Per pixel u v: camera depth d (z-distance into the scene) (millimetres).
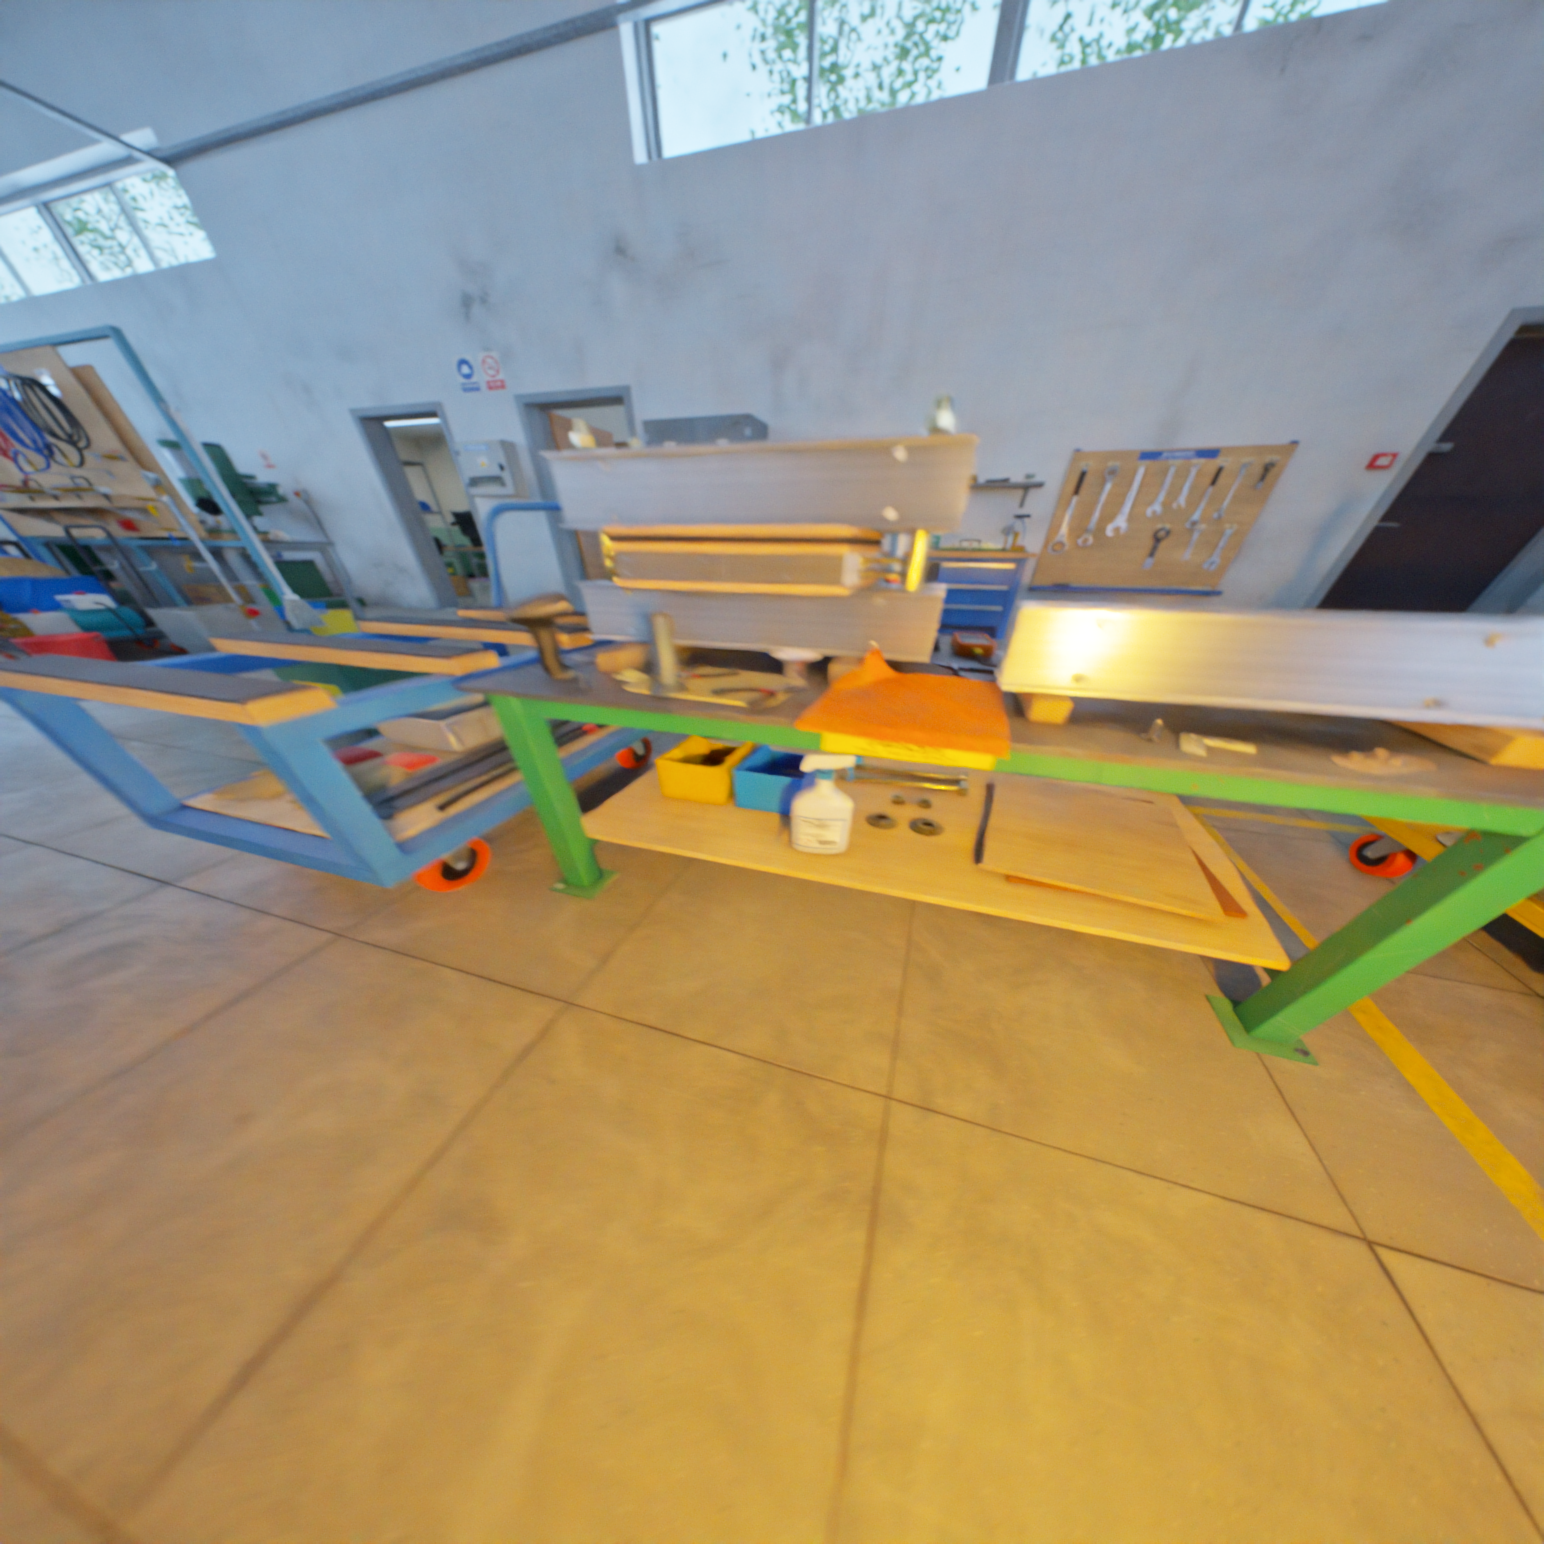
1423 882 524
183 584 3440
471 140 2957
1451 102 2033
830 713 580
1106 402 2872
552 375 3617
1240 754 484
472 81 2803
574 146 2847
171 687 607
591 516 744
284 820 868
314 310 3811
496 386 3771
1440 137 2086
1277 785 479
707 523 701
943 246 2678
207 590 3330
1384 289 2360
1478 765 464
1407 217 2224
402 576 5208
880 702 624
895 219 2668
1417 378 2496
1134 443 2946
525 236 3164
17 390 2404
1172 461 2920
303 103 3030
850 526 636
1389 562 3077
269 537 3178
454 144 2990
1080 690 568
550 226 3098
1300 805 485
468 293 3449
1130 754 481
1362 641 474
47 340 2324
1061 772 537
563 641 1032
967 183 2522
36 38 3256
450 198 3154
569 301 3310
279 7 2841
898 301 2860
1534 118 2005
